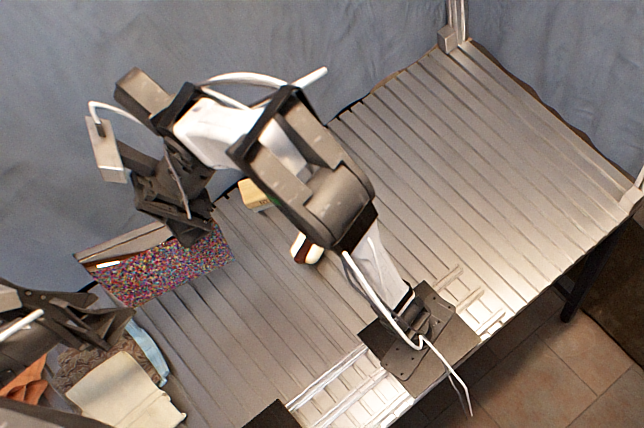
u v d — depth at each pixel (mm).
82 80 612
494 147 933
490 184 917
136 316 835
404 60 968
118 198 768
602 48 762
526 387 1568
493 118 951
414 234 886
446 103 960
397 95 966
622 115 819
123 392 760
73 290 840
